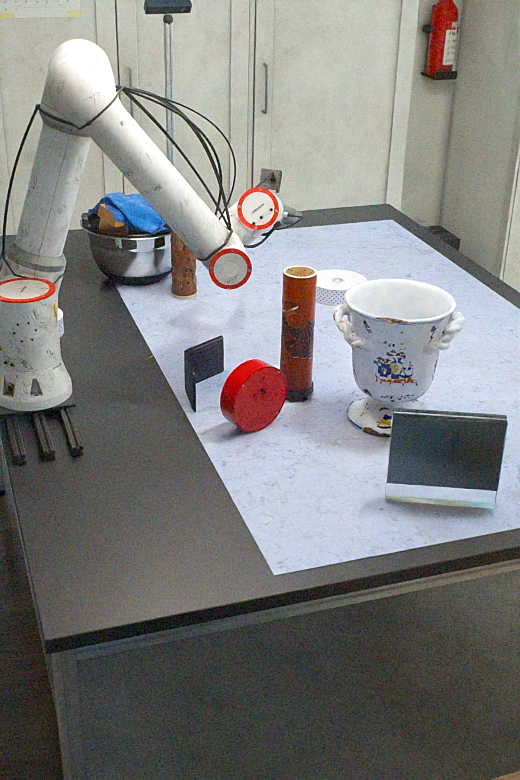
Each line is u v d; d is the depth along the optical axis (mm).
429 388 2016
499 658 2195
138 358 2116
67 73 1663
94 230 2385
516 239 4034
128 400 1949
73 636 1355
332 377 2052
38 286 1831
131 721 2013
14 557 2850
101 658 2171
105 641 1376
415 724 2020
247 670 2147
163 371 2061
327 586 1462
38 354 1823
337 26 3449
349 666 2164
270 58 3421
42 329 1808
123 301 2391
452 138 4357
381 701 2075
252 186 3618
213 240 1798
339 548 1536
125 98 3334
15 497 1644
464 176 4299
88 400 1946
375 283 1868
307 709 2051
